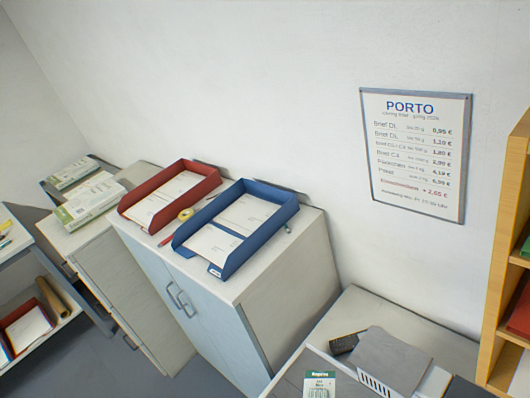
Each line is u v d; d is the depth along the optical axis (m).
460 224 0.827
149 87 1.484
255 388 1.484
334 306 1.238
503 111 0.634
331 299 1.339
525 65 0.573
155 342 1.904
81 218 1.596
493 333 0.474
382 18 0.681
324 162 1.030
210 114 1.290
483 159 0.710
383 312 1.173
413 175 0.836
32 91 2.358
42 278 2.573
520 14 0.540
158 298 1.844
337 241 1.221
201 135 1.426
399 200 0.911
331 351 1.095
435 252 0.944
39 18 1.855
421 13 0.630
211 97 1.223
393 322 1.137
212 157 1.473
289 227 1.126
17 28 2.194
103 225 1.577
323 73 0.849
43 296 2.484
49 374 2.303
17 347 2.154
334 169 1.019
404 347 0.850
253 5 0.870
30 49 2.266
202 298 1.167
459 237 0.863
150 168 1.912
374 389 0.924
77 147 2.637
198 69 1.178
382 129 0.819
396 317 1.148
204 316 1.320
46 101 2.427
